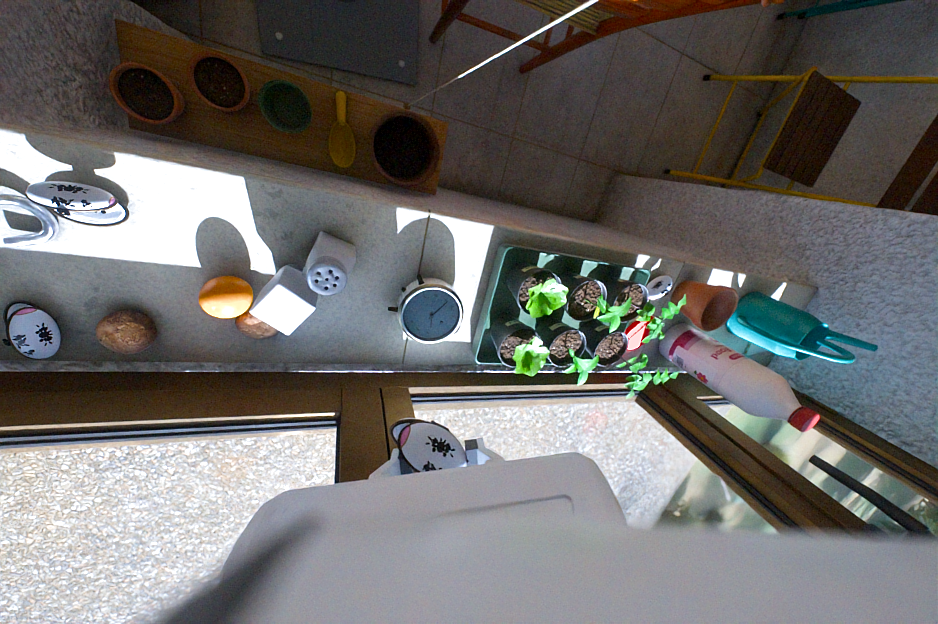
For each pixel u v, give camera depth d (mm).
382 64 1088
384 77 1105
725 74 1525
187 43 630
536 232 521
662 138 1561
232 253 396
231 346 442
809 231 890
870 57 1349
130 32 601
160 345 413
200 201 365
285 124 722
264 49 982
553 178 1468
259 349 455
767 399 553
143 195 347
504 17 1153
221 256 394
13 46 439
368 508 183
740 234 1043
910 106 1242
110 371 426
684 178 1702
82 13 543
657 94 1459
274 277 381
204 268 393
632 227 1431
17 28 442
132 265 370
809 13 1379
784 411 542
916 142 1222
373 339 505
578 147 1444
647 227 1362
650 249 1021
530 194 1465
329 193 403
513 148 1355
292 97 712
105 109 611
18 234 329
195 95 664
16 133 301
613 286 559
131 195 344
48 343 351
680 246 1224
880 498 443
